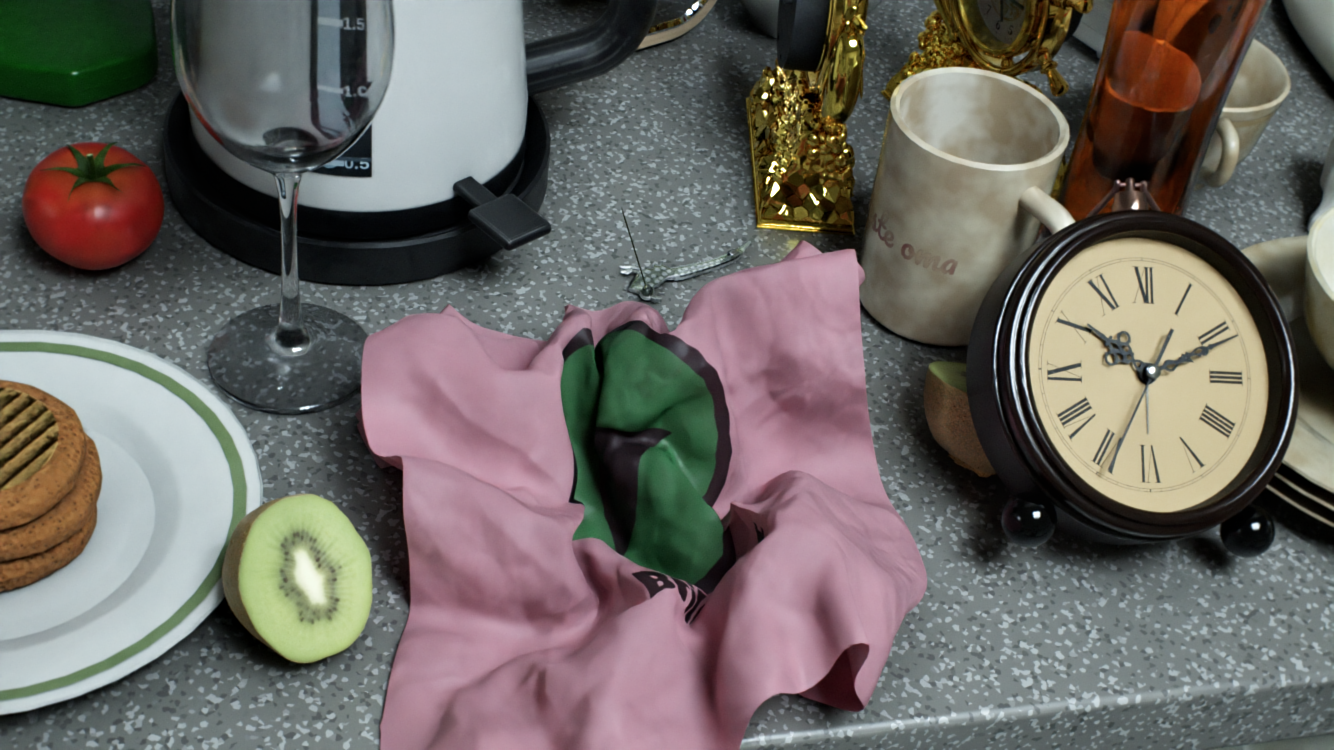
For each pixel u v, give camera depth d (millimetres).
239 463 713
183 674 656
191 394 738
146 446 722
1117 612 728
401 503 730
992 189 776
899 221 804
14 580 661
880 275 828
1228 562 756
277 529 645
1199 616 731
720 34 1020
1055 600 729
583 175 907
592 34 866
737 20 1033
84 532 679
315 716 649
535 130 896
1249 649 721
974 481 775
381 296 822
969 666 699
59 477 660
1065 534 757
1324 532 775
